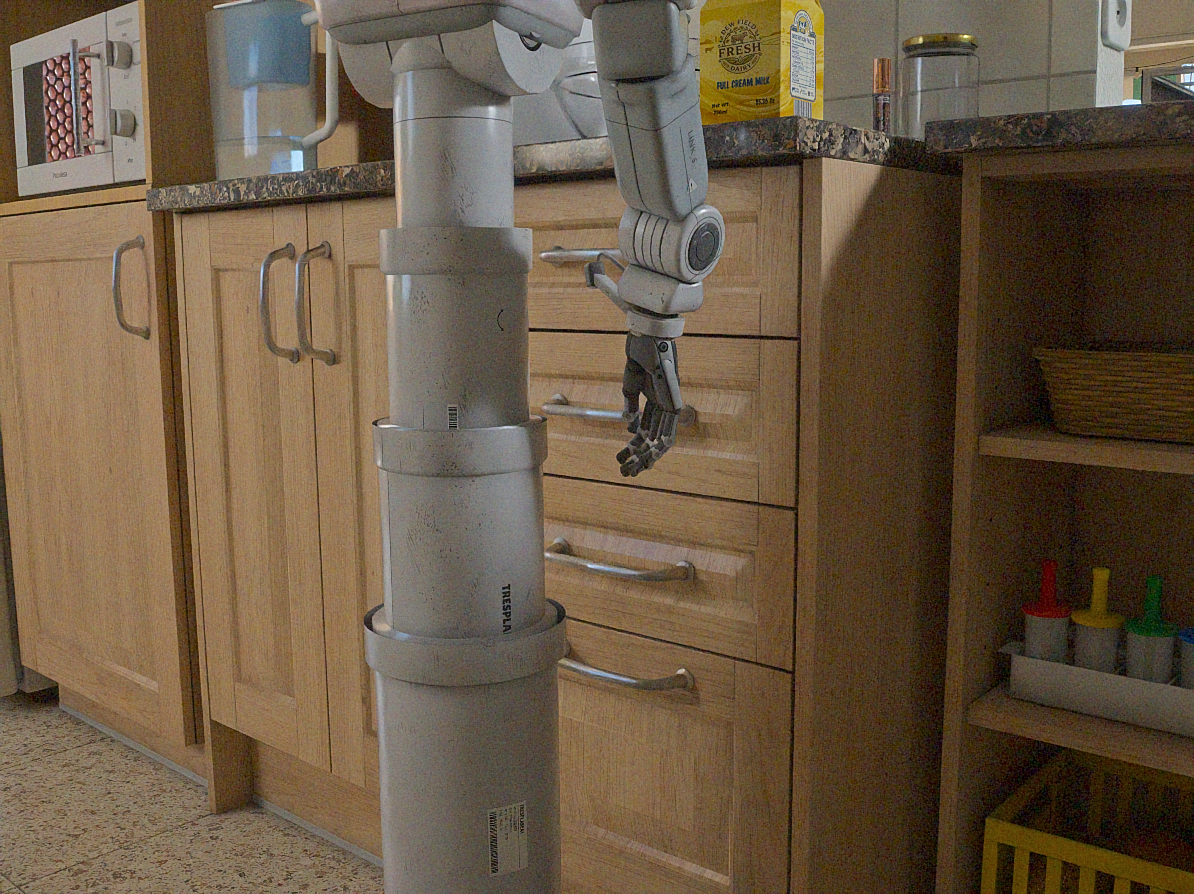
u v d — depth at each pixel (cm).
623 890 118.8
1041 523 123.5
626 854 118.0
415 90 85.1
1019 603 120.7
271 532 154.1
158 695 175.8
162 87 160.3
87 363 178.9
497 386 87.8
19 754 194.3
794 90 98.9
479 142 85.7
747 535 103.9
